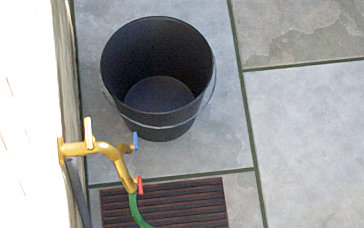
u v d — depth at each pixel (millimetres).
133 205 2056
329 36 2814
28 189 1329
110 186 2618
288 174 2626
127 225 2558
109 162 2646
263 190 2606
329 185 2611
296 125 2690
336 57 2783
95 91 2742
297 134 2678
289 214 2575
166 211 2579
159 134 2597
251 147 2666
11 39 1317
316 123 2692
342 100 2723
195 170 2633
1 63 1192
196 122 2697
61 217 1796
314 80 2751
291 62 2777
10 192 1151
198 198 2589
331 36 2813
